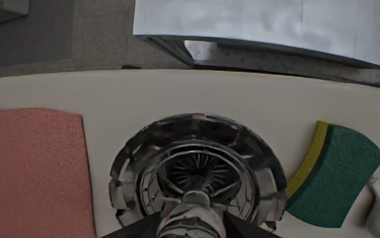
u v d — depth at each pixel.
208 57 0.880
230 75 0.159
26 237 0.232
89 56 1.086
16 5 0.939
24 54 1.129
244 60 0.865
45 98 0.181
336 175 0.138
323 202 0.144
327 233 0.179
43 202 0.207
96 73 0.170
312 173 0.145
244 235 0.075
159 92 0.167
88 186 0.190
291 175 0.170
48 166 0.194
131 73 0.167
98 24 1.040
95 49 1.073
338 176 0.138
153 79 0.165
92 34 1.056
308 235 0.182
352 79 0.816
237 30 0.289
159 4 0.292
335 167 0.136
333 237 0.180
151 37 0.325
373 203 0.166
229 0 0.280
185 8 0.290
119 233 0.076
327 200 0.143
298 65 0.840
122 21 1.025
